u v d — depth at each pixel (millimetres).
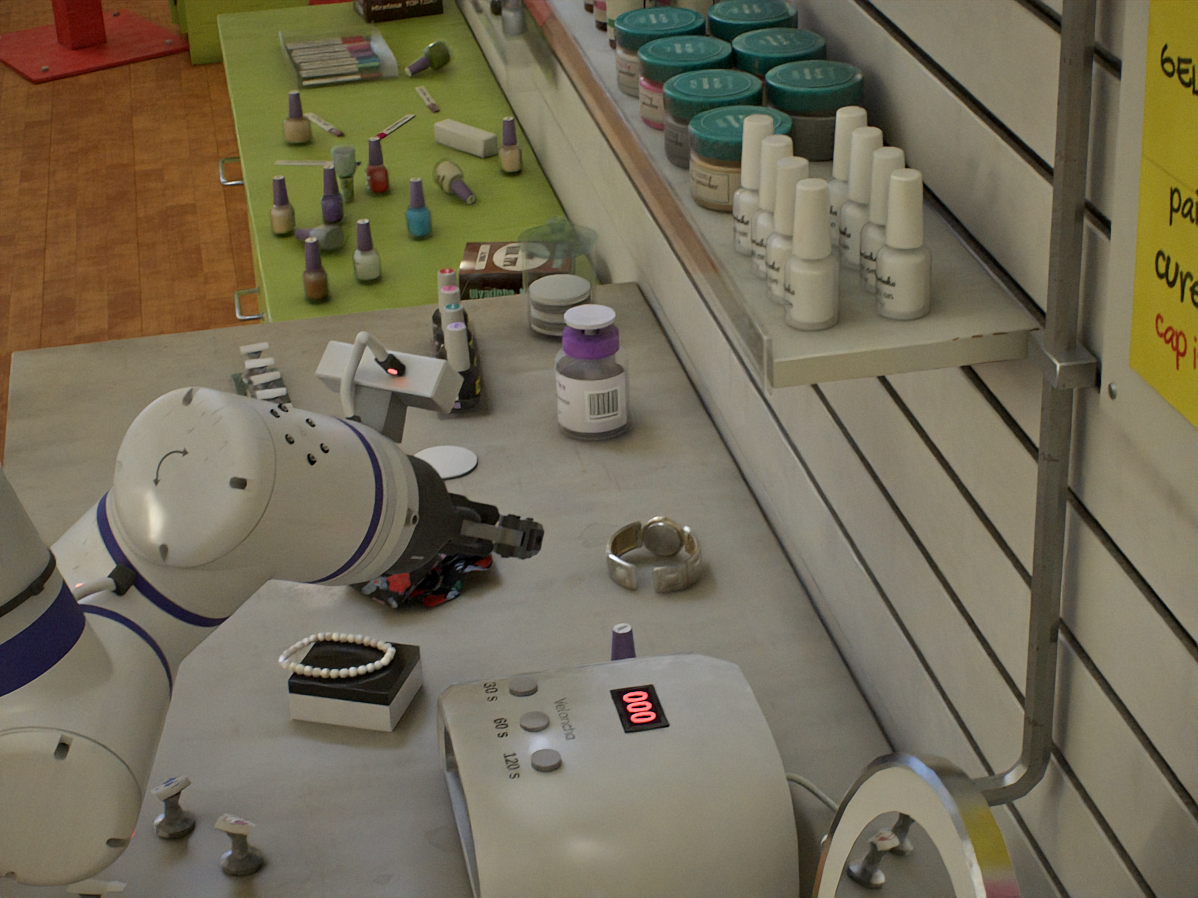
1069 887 1218
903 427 1417
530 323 2159
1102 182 1055
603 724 1394
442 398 1378
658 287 2143
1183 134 934
